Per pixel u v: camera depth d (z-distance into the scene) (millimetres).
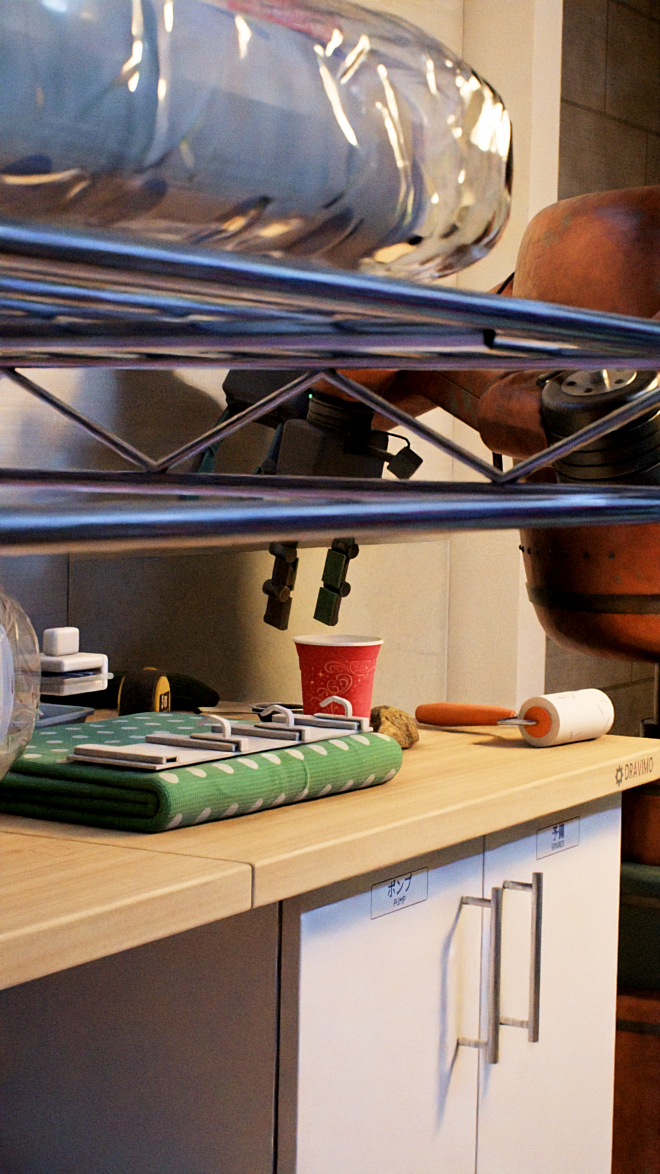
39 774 1675
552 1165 2094
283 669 3025
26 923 1298
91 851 1532
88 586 2625
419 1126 1848
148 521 256
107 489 551
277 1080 1682
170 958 1719
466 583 3439
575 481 1869
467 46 3408
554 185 3440
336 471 2154
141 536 255
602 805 2162
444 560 3433
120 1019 1744
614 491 485
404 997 1814
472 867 1914
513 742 2157
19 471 564
